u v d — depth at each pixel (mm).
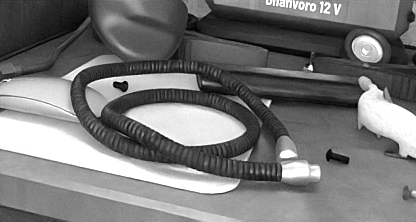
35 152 422
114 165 415
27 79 498
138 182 403
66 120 477
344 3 753
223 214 375
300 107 590
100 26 630
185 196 392
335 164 467
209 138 479
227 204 387
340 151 493
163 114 520
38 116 485
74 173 406
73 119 470
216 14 818
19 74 564
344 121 565
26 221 434
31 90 478
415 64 801
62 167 413
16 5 640
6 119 472
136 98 522
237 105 524
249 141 455
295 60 768
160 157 419
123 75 553
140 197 384
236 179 414
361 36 722
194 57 702
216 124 510
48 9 713
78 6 794
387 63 703
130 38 627
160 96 539
